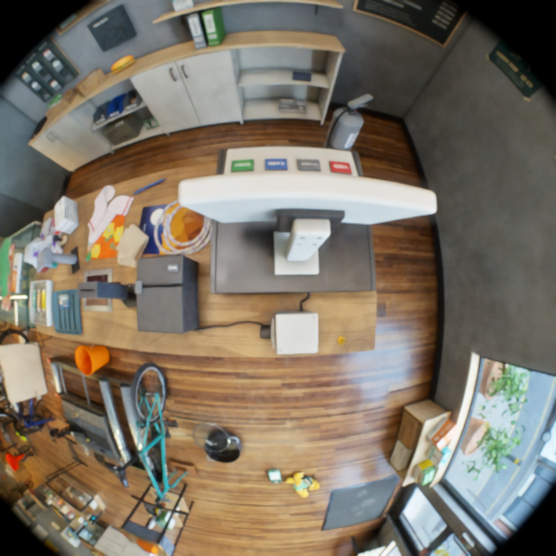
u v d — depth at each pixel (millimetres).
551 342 366
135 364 1513
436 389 1422
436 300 1530
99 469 1450
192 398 1504
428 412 1276
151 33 496
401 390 1503
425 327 1522
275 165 457
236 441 1422
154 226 591
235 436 1477
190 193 194
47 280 550
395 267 1540
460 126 829
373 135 1589
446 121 951
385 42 636
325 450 1485
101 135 1287
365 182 192
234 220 364
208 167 598
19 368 1092
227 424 1496
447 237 1359
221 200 201
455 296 1307
